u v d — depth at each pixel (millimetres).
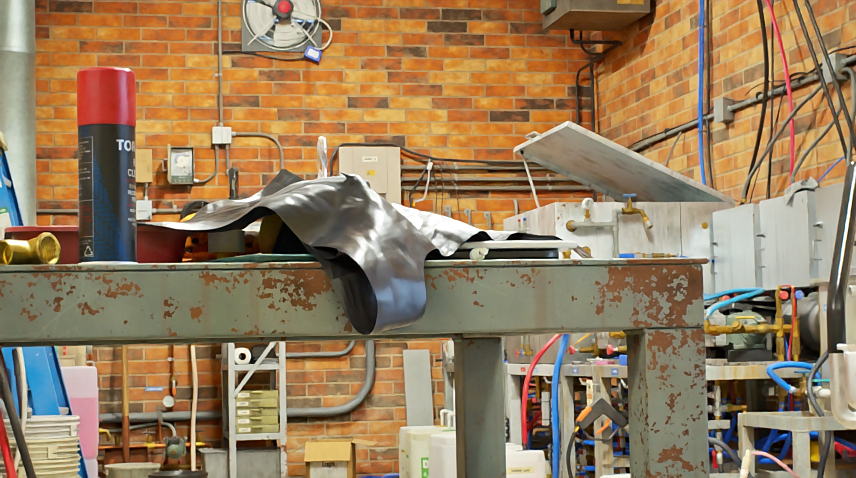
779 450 6115
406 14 9693
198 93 9413
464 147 9711
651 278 1273
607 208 6960
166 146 9356
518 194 9758
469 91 9740
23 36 8283
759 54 7411
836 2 6644
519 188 9720
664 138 8644
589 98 9888
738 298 5514
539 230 7157
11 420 4662
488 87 9765
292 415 9329
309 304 1218
